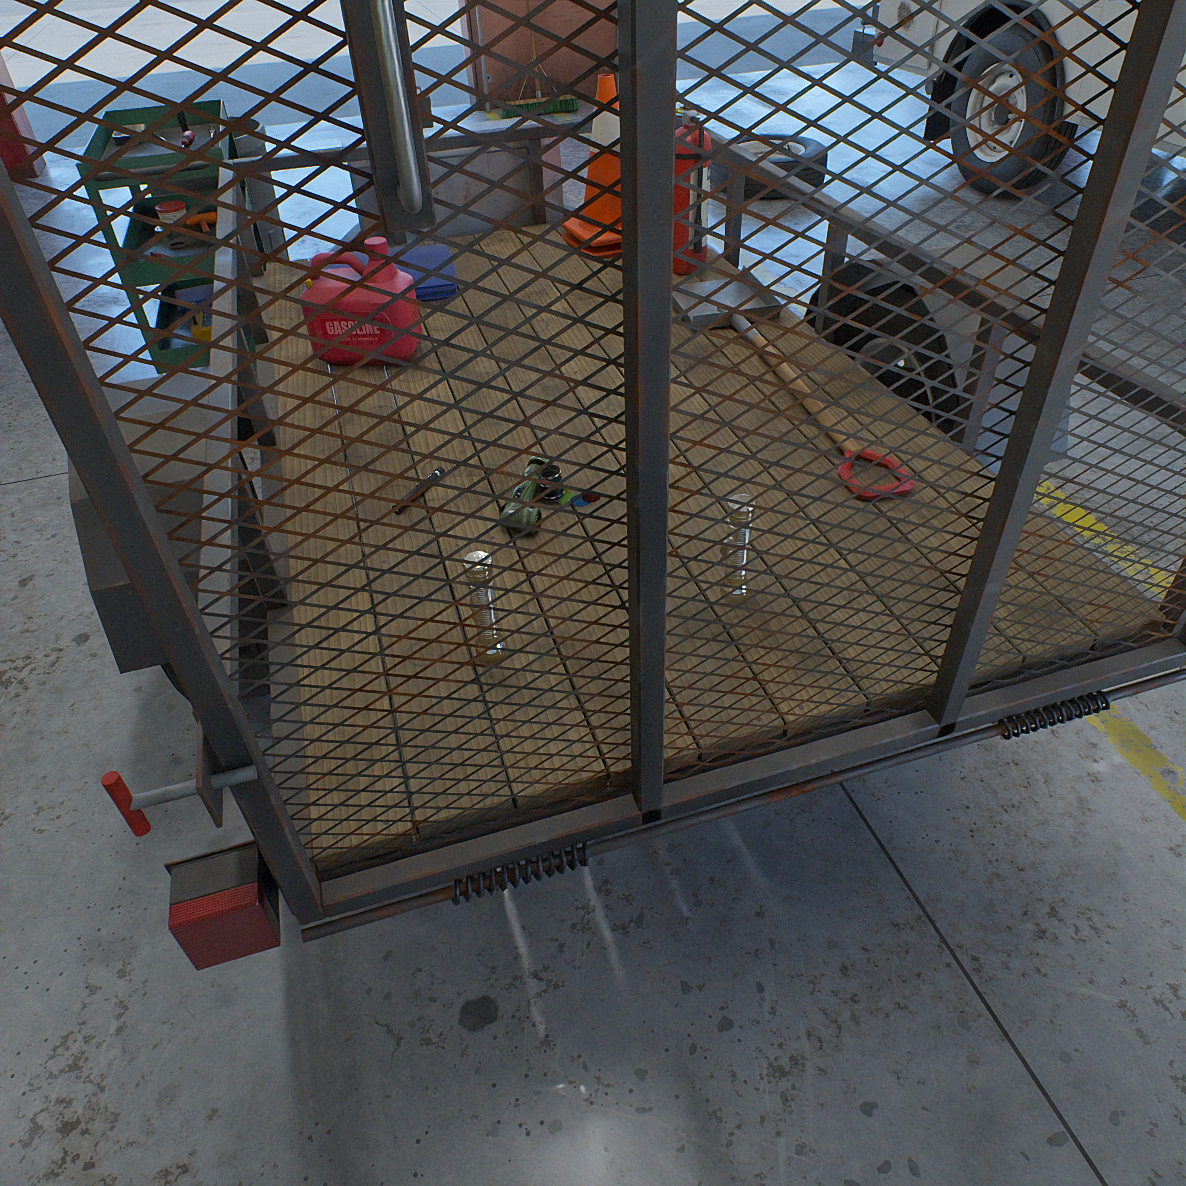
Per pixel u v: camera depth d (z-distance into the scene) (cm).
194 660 85.5
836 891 171.1
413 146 59.5
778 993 156.5
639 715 111.4
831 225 221.2
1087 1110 140.4
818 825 182.7
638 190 70.7
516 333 78.9
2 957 167.5
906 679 139.2
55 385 66.4
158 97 60.5
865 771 133.5
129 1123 144.4
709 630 149.6
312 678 144.6
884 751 134.1
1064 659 140.9
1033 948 160.9
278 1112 144.8
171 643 83.6
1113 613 148.9
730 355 228.6
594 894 172.7
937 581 157.0
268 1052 152.2
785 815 184.9
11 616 244.3
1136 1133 137.7
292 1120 143.8
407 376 226.8
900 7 510.8
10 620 243.0
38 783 199.1
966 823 181.7
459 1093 146.0
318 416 212.4
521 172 309.8
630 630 105.1
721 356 228.5
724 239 79.4
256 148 374.6
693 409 207.7
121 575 159.1
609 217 283.6
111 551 159.1
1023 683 140.0
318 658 148.1
